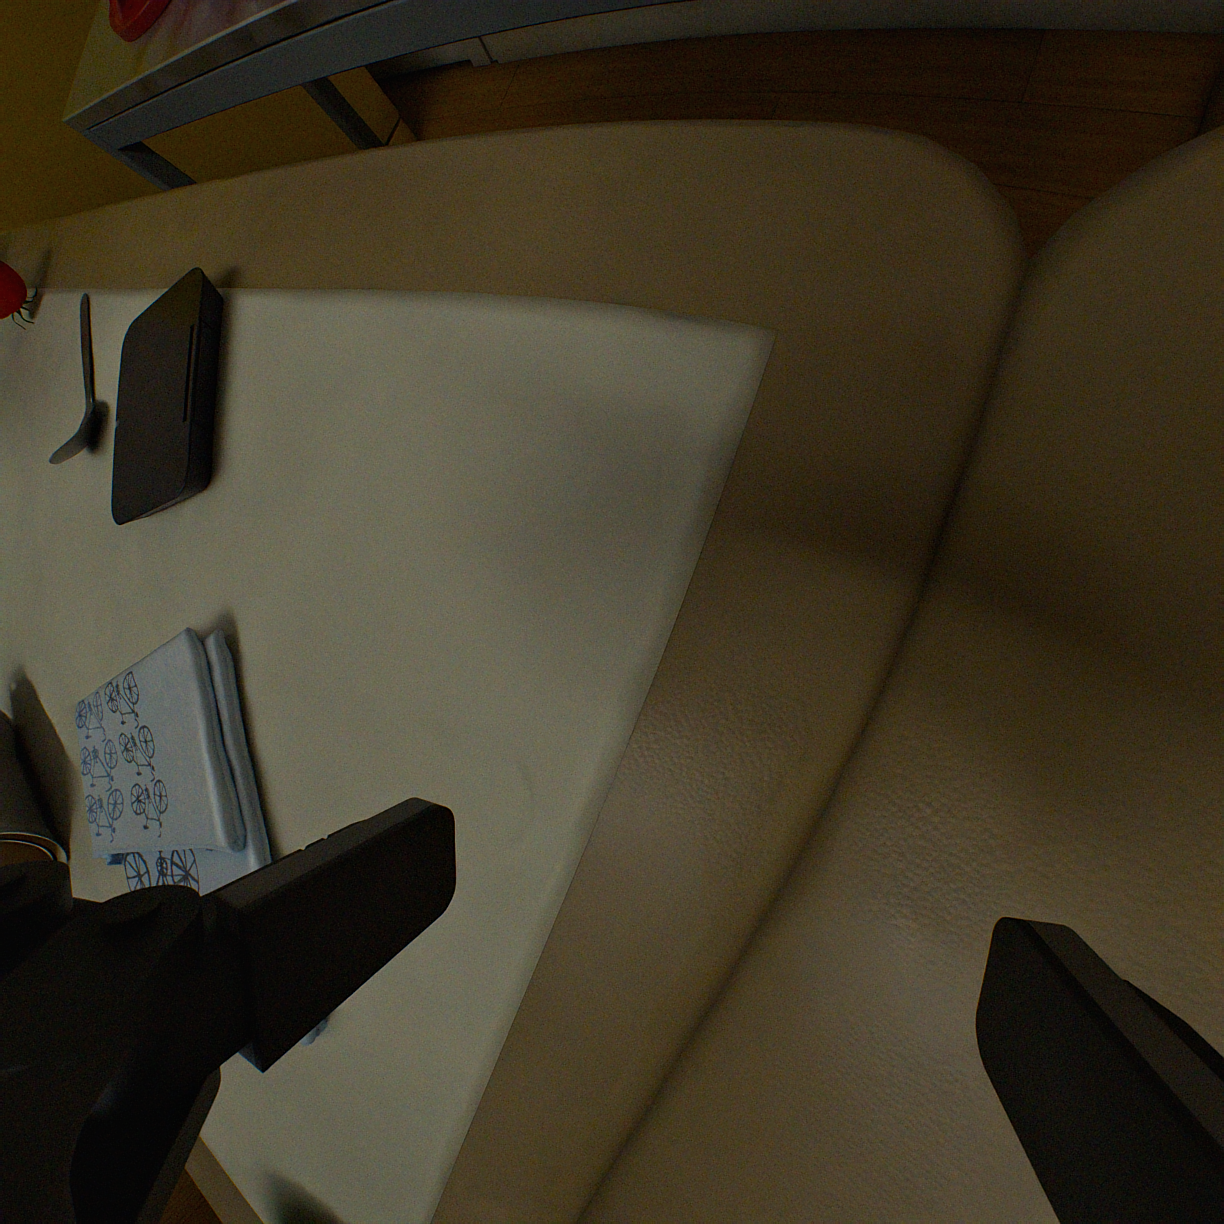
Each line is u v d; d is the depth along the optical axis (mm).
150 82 286
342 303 161
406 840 64
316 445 162
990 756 81
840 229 100
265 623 172
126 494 199
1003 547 86
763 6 698
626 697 118
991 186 94
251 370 182
